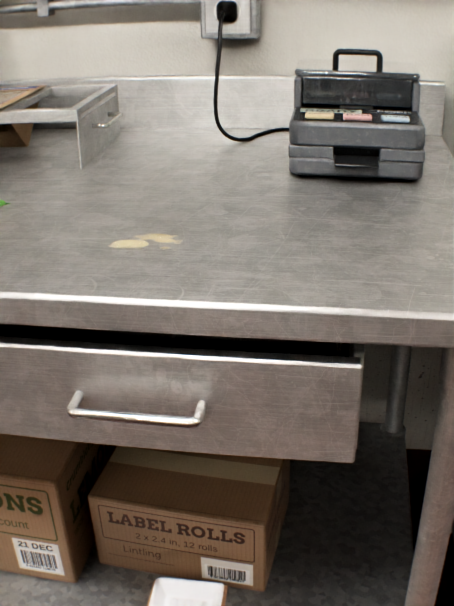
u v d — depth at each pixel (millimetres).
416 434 1700
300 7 1322
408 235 894
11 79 1456
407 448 1720
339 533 1325
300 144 1073
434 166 1163
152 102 1398
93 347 796
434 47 1319
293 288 765
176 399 803
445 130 1386
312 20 1330
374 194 1035
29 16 1393
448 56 1322
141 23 1374
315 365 761
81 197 1045
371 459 1518
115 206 1006
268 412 794
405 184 1077
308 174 1092
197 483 1221
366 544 1297
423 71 1342
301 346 1016
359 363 758
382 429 1604
